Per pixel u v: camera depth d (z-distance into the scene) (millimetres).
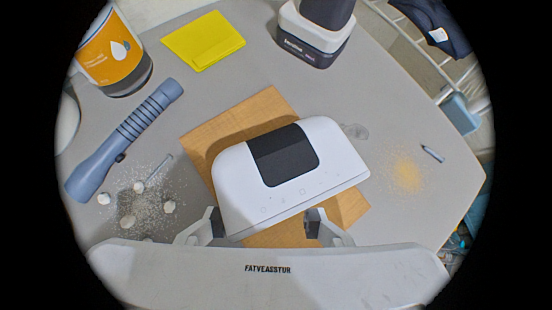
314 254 98
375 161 214
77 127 198
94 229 169
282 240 177
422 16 333
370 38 280
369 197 200
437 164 219
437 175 214
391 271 87
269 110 221
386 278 84
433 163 219
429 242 188
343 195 195
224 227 141
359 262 93
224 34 259
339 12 186
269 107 222
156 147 202
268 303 74
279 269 89
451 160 222
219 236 138
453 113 277
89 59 152
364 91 245
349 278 85
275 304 74
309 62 247
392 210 197
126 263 84
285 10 216
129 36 177
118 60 175
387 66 264
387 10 623
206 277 83
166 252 94
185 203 186
